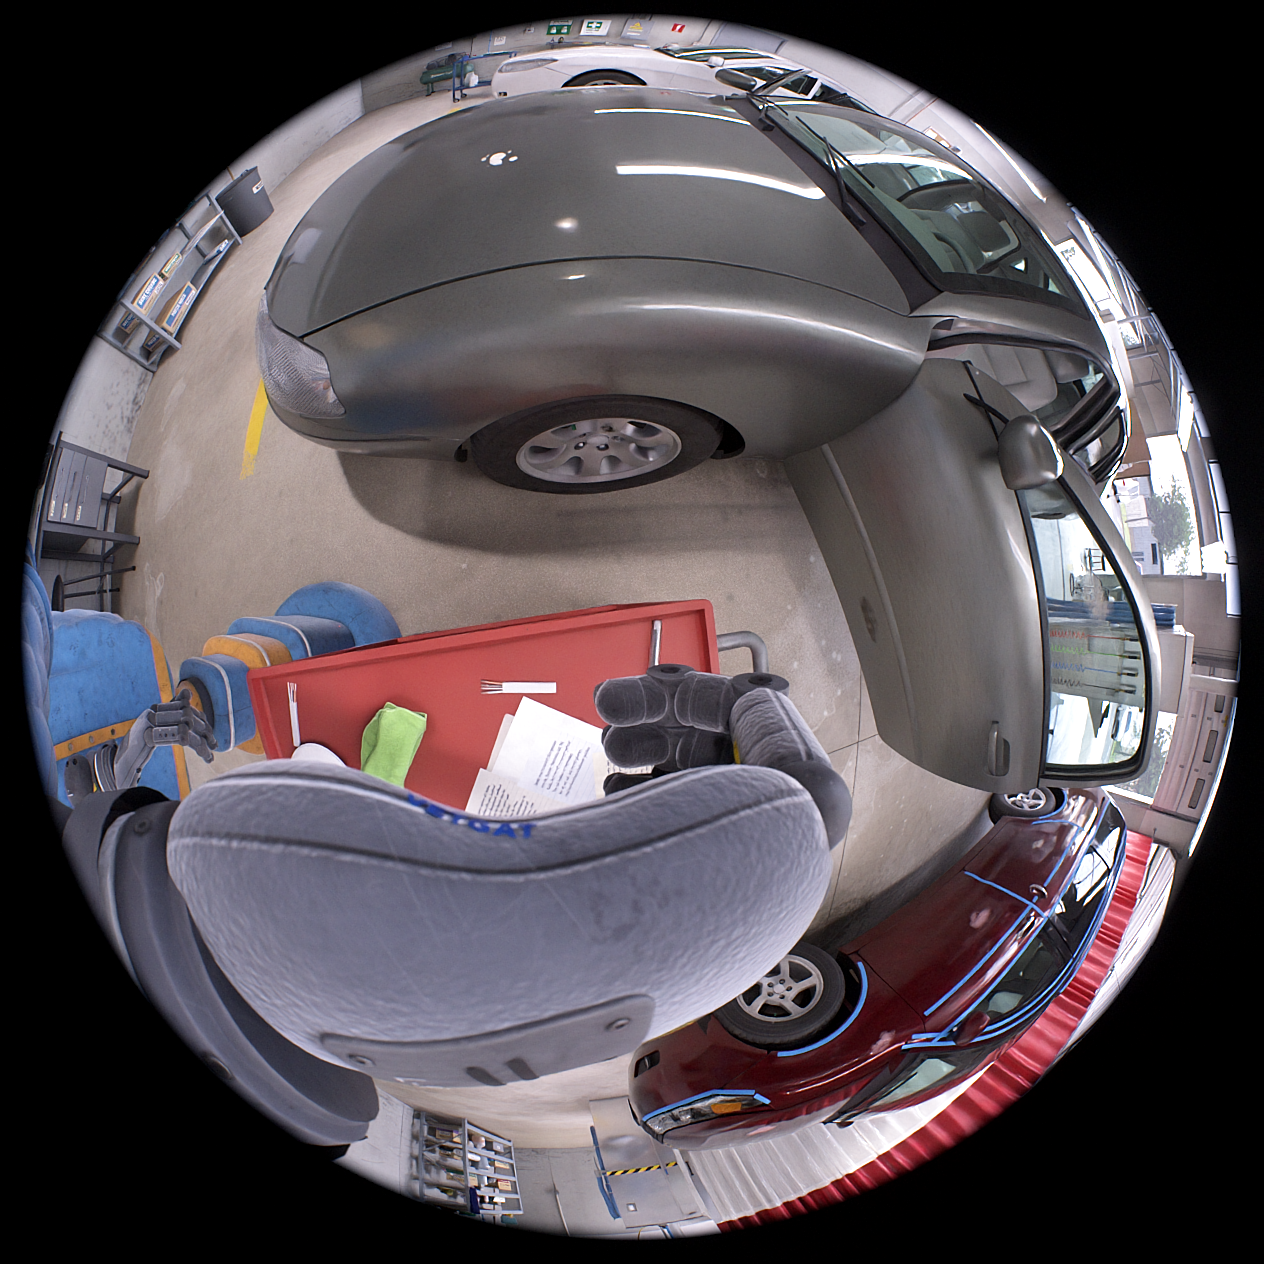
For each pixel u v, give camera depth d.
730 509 1.329
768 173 0.305
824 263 0.357
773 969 1.359
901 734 1.004
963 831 1.944
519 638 0.427
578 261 0.350
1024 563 0.470
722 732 0.112
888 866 1.704
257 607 0.962
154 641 0.224
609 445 0.948
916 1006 0.684
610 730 0.117
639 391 0.537
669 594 1.295
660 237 0.342
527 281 0.357
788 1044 0.819
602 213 0.324
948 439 0.494
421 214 0.291
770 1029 0.905
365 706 0.389
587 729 0.449
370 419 0.509
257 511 0.934
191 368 0.644
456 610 1.150
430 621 1.132
